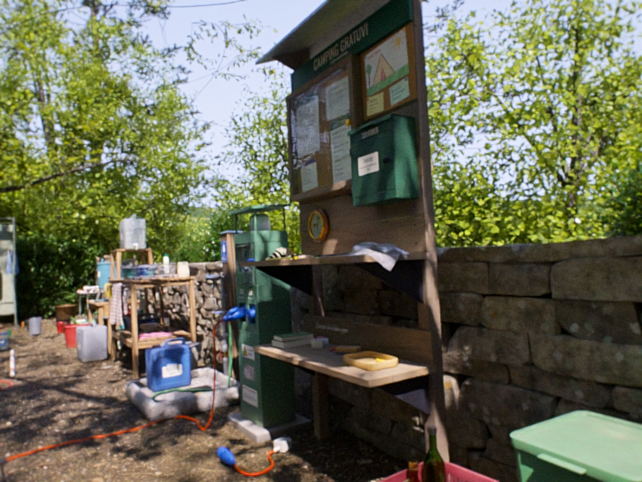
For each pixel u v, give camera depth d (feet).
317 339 7.152
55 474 7.014
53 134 32.201
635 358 4.275
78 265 32.049
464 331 5.921
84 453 7.733
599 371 4.535
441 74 16.843
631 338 4.360
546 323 5.054
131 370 13.734
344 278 8.013
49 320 29.858
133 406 10.222
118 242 35.675
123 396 11.054
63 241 32.541
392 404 7.073
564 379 4.879
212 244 19.735
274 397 8.209
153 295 16.464
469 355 5.857
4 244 28.683
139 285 12.876
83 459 7.500
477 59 17.612
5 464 7.497
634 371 4.282
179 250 26.141
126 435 8.477
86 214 33.174
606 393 4.546
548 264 5.046
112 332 15.459
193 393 10.383
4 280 28.567
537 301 5.092
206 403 9.608
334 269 8.286
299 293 9.249
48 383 12.784
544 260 5.026
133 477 6.757
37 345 19.650
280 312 8.370
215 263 13.135
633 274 4.337
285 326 8.408
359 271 7.759
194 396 9.522
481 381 5.780
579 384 4.750
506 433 5.401
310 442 7.643
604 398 4.559
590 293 4.656
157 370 10.675
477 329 5.747
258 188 27.377
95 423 9.193
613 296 4.471
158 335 13.531
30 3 39.220
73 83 30.896
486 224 16.845
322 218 7.395
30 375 13.926
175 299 16.488
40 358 16.494
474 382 5.855
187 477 6.634
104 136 34.533
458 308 5.973
